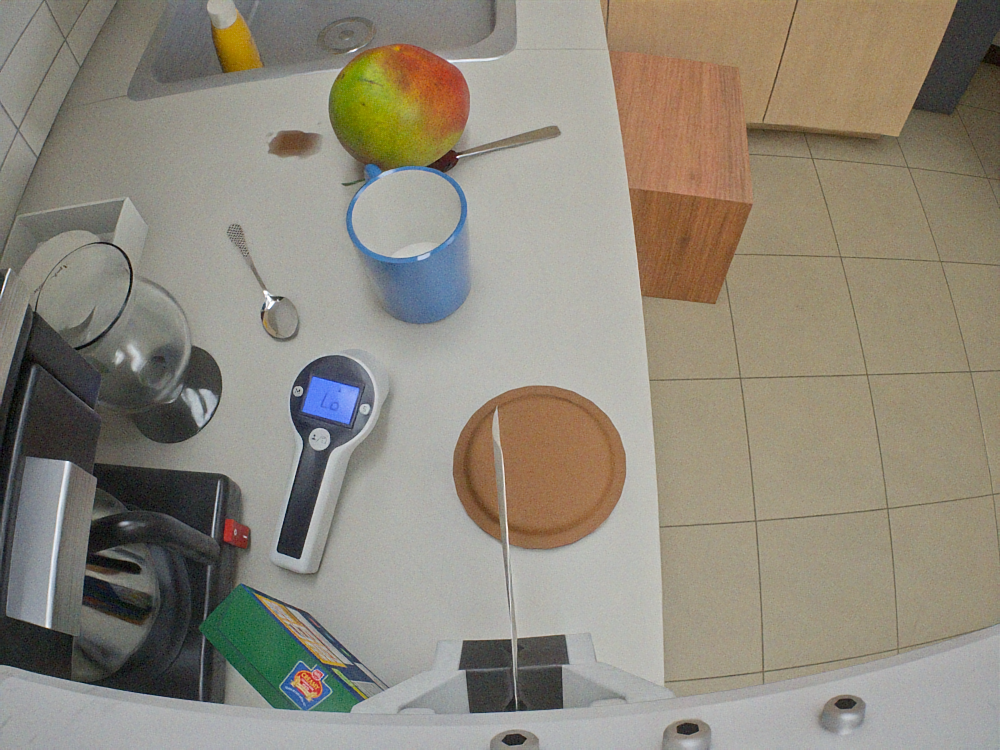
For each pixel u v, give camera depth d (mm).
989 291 1599
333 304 589
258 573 502
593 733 88
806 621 1316
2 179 628
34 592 240
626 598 486
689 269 1503
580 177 630
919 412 1480
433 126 553
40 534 250
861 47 1424
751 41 1458
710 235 1387
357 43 962
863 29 1372
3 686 91
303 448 494
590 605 485
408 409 550
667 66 1430
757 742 80
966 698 76
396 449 538
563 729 90
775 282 1630
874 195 1728
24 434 264
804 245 1669
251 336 581
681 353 1568
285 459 538
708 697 95
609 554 499
